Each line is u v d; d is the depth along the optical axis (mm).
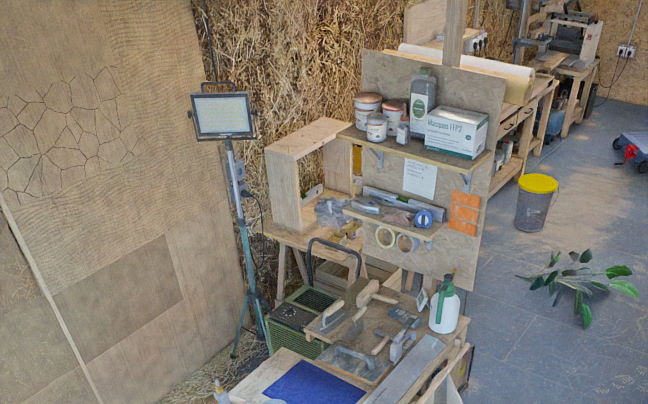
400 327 2574
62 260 2437
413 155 2035
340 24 3387
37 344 2494
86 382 2799
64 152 2262
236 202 2883
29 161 2164
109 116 2364
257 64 3078
